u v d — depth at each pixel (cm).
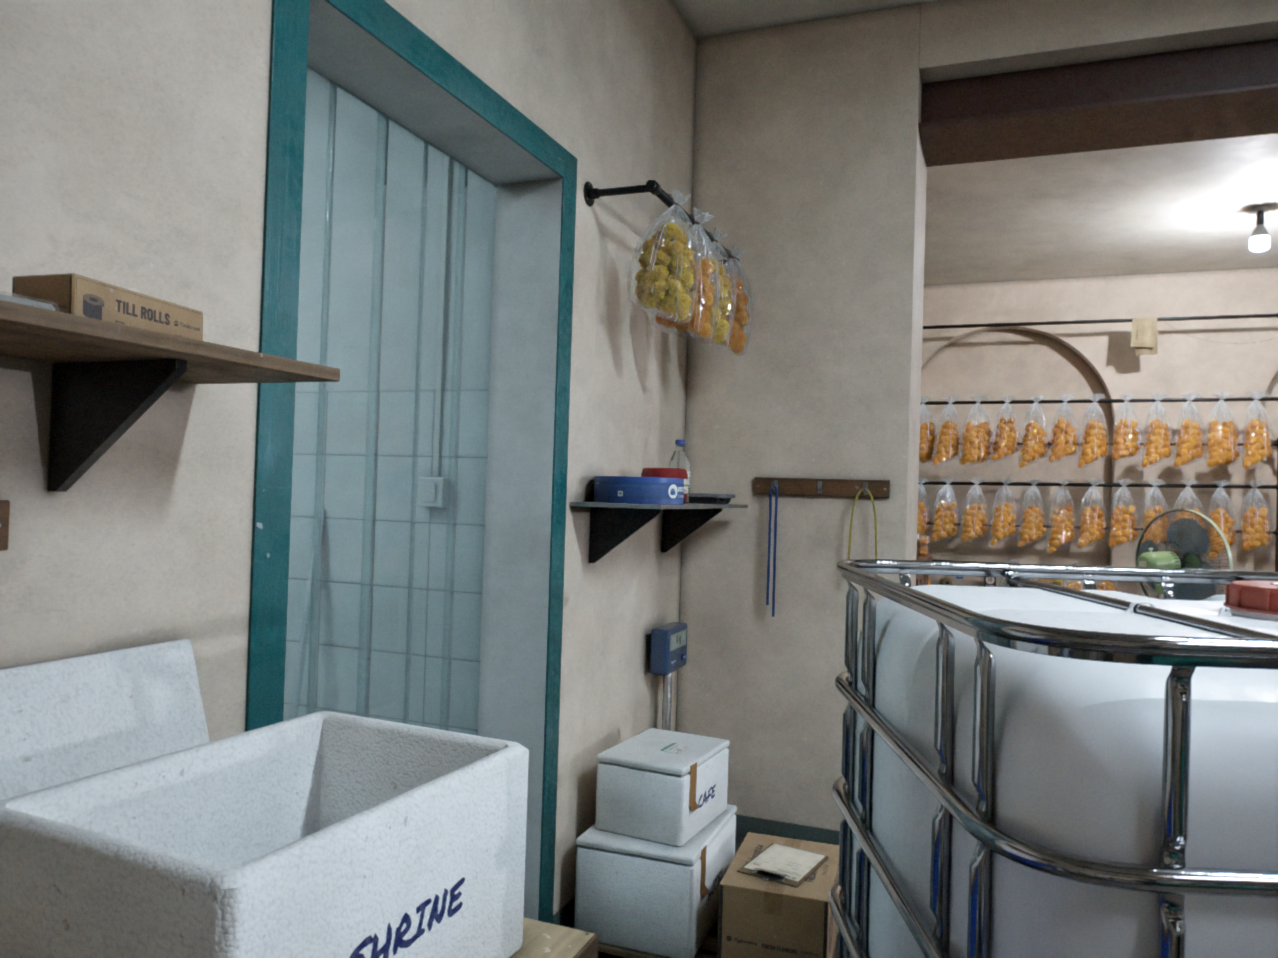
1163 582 189.9
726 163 345.5
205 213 137.2
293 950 78.0
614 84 278.7
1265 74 293.8
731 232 344.1
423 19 187.1
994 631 98.0
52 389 115.3
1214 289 667.7
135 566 127.5
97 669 119.4
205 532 138.6
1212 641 88.5
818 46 333.9
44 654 115.6
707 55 349.3
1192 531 516.9
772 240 338.3
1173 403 675.4
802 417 332.6
